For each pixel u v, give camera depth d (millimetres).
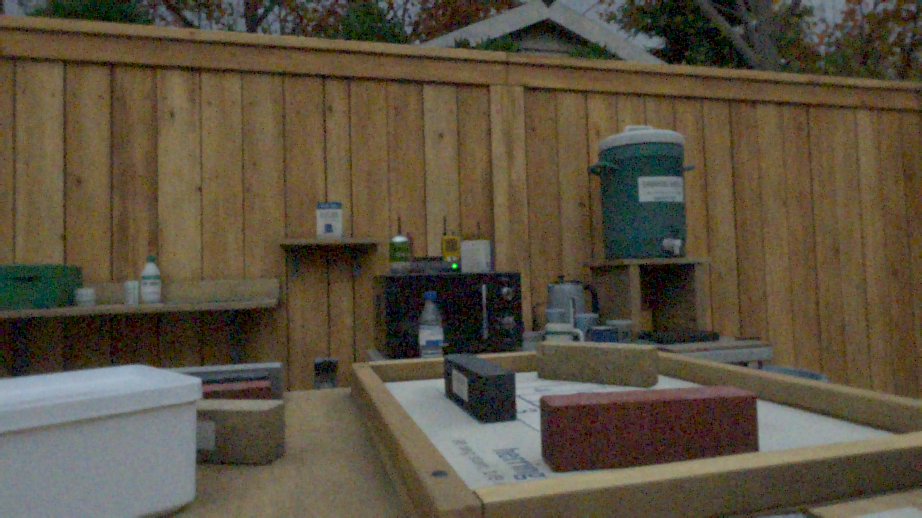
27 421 280
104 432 305
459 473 350
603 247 2445
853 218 2790
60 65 1964
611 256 2161
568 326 1739
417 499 288
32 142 1932
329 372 2052
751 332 2611
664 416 352
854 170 2806
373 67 2218
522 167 2351
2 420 273
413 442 341
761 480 282
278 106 2138
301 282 2128
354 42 2190
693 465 285
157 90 2037
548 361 660
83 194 1964
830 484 293
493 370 483
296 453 445
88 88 1983
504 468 357
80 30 1957
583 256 2420
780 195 2689
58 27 1941
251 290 2063
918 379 2843
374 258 2200
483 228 2316
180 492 331
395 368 680
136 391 314
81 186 1963
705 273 2566
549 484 265
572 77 2429
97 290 1940
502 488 262
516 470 352
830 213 2756
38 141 1936
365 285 2186
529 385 629
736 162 2635
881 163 2852
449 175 2291
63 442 292
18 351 1888
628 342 1814
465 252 1981
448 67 2294
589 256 2427
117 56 1995
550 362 659
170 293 1996
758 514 281
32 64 1943
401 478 335
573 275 2405
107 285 1948
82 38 1970
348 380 2155
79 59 1965
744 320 2605
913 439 317
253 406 426
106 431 306
